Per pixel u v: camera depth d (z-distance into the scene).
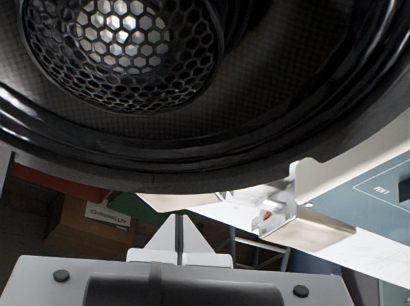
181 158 0.177
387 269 0.454
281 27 0.132
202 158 0.175
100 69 0.131
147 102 0.129
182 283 0.160
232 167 0.177
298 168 0.259
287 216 0.316
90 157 0.182
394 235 0.278
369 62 0.129
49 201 2.125
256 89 0.150
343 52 0.128
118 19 0.113
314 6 0.122
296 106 0.148
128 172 0.188
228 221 0.392
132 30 0.106
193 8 0.104
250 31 0.138
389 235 0.279
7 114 0.163
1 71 0.153
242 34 0.130
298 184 0.255
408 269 0.449
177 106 0.136
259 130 0.160
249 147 0.165
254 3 0.125
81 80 0.136
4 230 2.034
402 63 0.122
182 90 0.135
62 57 0.128
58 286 0.178
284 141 0.160
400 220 0.260
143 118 0.169
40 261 0.189
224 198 0.299
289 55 0.137
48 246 2.114
